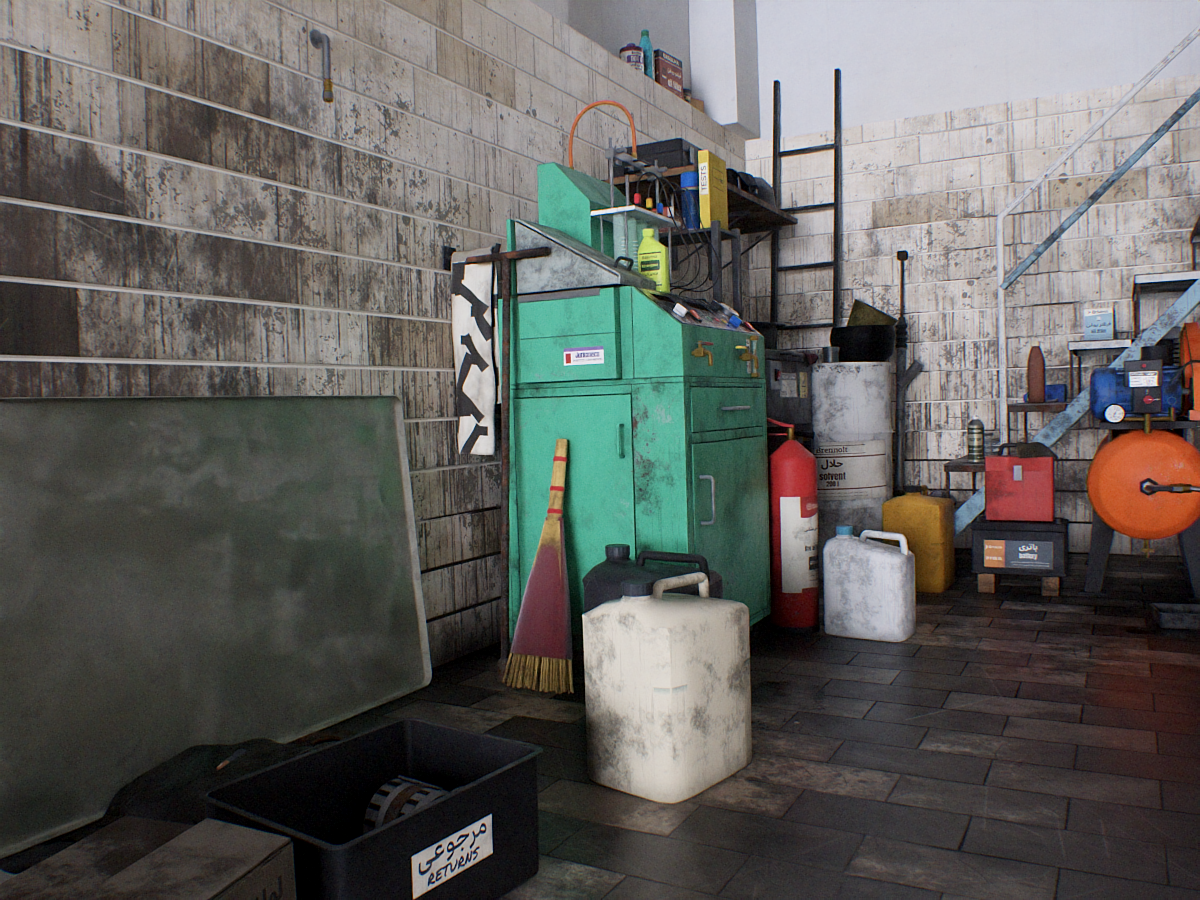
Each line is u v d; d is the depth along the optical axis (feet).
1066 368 13.896
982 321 14.441
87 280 5.876
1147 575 12.065
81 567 5.724
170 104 6.397
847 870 4.757
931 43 14.633
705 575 6.425
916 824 5.246
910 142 14.816
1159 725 6.609
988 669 8.198
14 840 5.193
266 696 6.845
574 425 8.358
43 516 5.548
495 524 9.717
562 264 8.288
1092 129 11.184
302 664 7.170
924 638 9.357
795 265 15.836
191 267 6.555
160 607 6.171
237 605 6.708
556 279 8.325
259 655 6.830
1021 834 5.057
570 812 5.584
